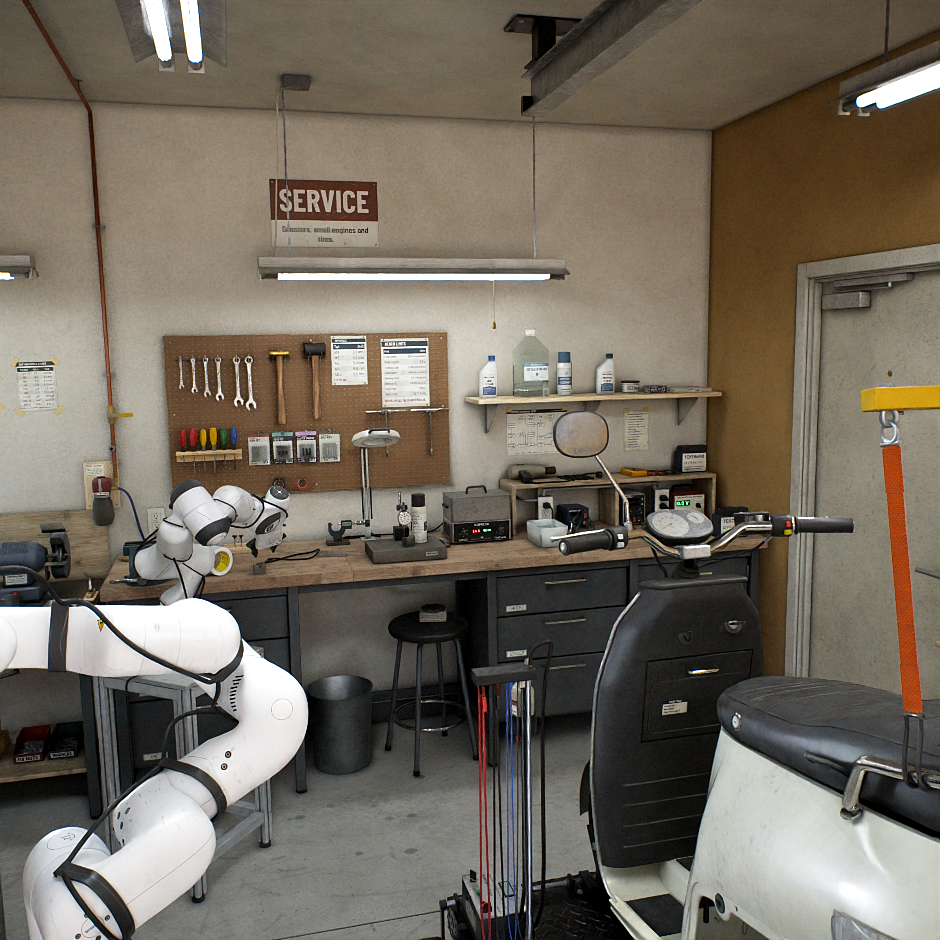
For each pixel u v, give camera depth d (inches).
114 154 145.27
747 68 131.65
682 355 174.88
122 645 41.85
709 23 112.65
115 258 147.26
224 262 151.57
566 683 152.74
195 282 150.82
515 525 162.05
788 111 147.54
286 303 154.95
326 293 156.43
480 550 150.79
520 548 151.76
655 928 77.13
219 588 134.09
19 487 147.99
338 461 159.71
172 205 148.41
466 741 160.20
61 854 40.80
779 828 56.65
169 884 40.34
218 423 153.73
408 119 156.19
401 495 164.35
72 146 143.59
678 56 125.54
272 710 44.88
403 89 139.48
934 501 123.75
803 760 56.52
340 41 117.01
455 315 162.64
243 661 48.47
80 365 147.97
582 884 103.30
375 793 142.16
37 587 138.13
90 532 150.83
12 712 152.17
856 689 64.64
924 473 125.28
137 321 149.31
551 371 168.57
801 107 144.21
